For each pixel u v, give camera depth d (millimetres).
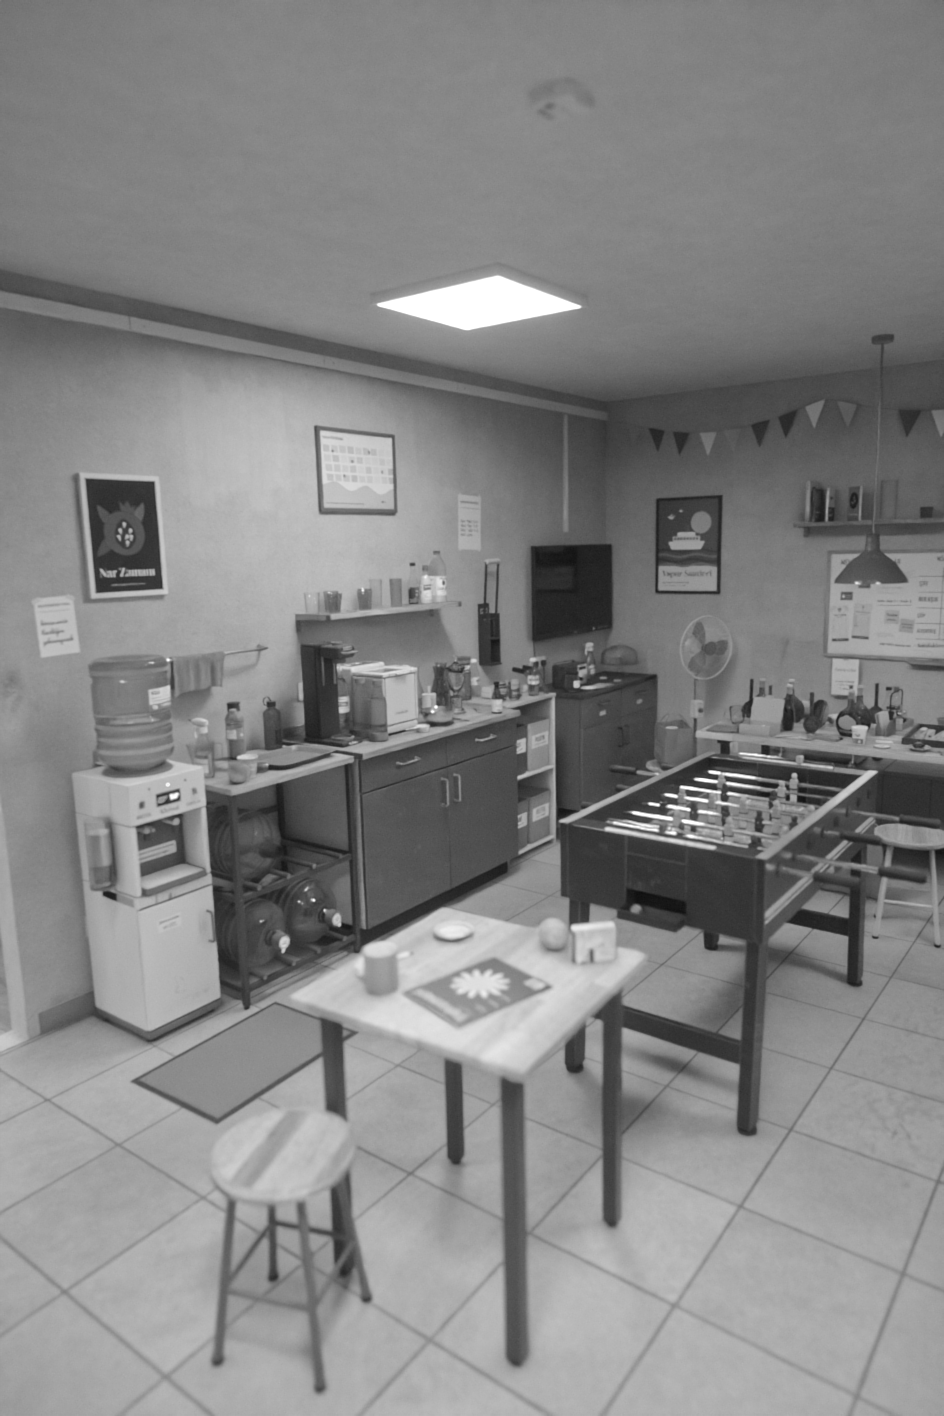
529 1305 2183
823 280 3504
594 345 4558
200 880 3488
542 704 5463
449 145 2245
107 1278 2296
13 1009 3480
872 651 5586
